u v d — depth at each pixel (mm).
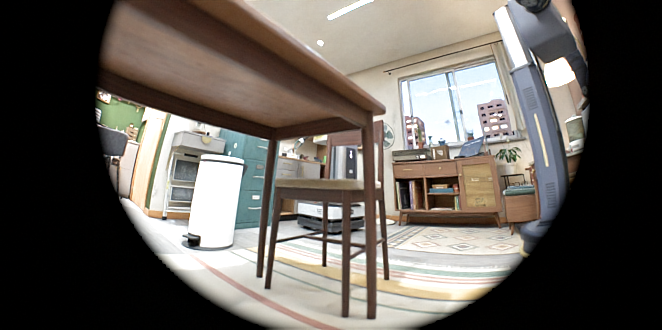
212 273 823
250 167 2119
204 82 650
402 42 3212
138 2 272
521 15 831
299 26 2946
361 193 856
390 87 3570
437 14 2657
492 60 2906
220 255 1090
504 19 974
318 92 609
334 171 2186
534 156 751
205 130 2363
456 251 1290
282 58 518
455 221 2386
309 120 998
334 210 1935
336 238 1769
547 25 733
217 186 1321
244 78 620
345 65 3860
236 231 1758
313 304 671
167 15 311
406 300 697
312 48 3411
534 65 825
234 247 1293
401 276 943
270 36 442
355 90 680
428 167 2429
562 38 716
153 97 697
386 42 3224
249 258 1111
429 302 659
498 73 2804
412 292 763
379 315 596
